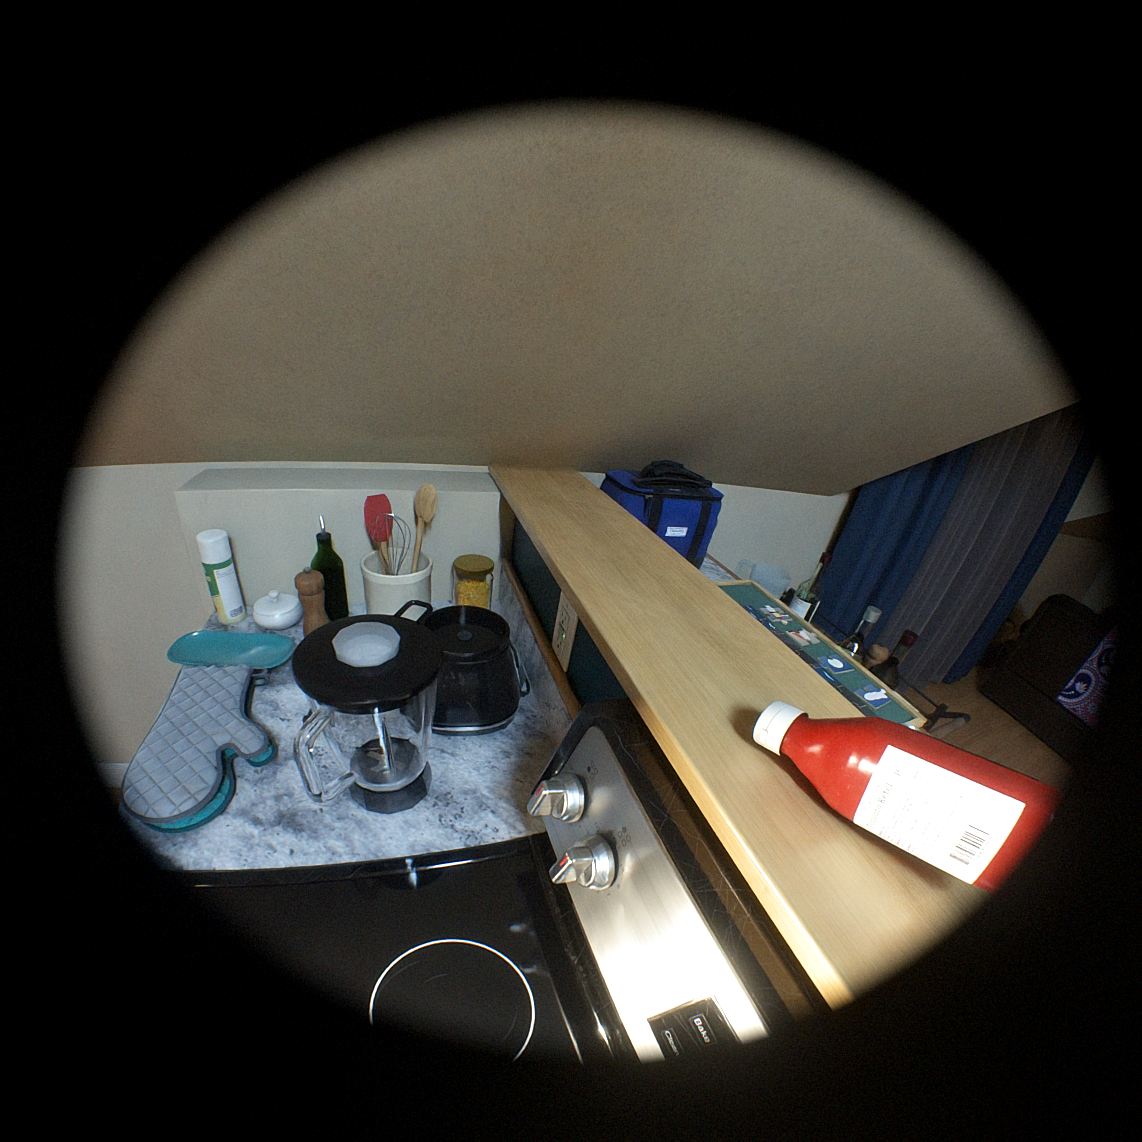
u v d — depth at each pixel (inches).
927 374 26.55
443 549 36.18
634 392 29.28
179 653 25.61
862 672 28.91
